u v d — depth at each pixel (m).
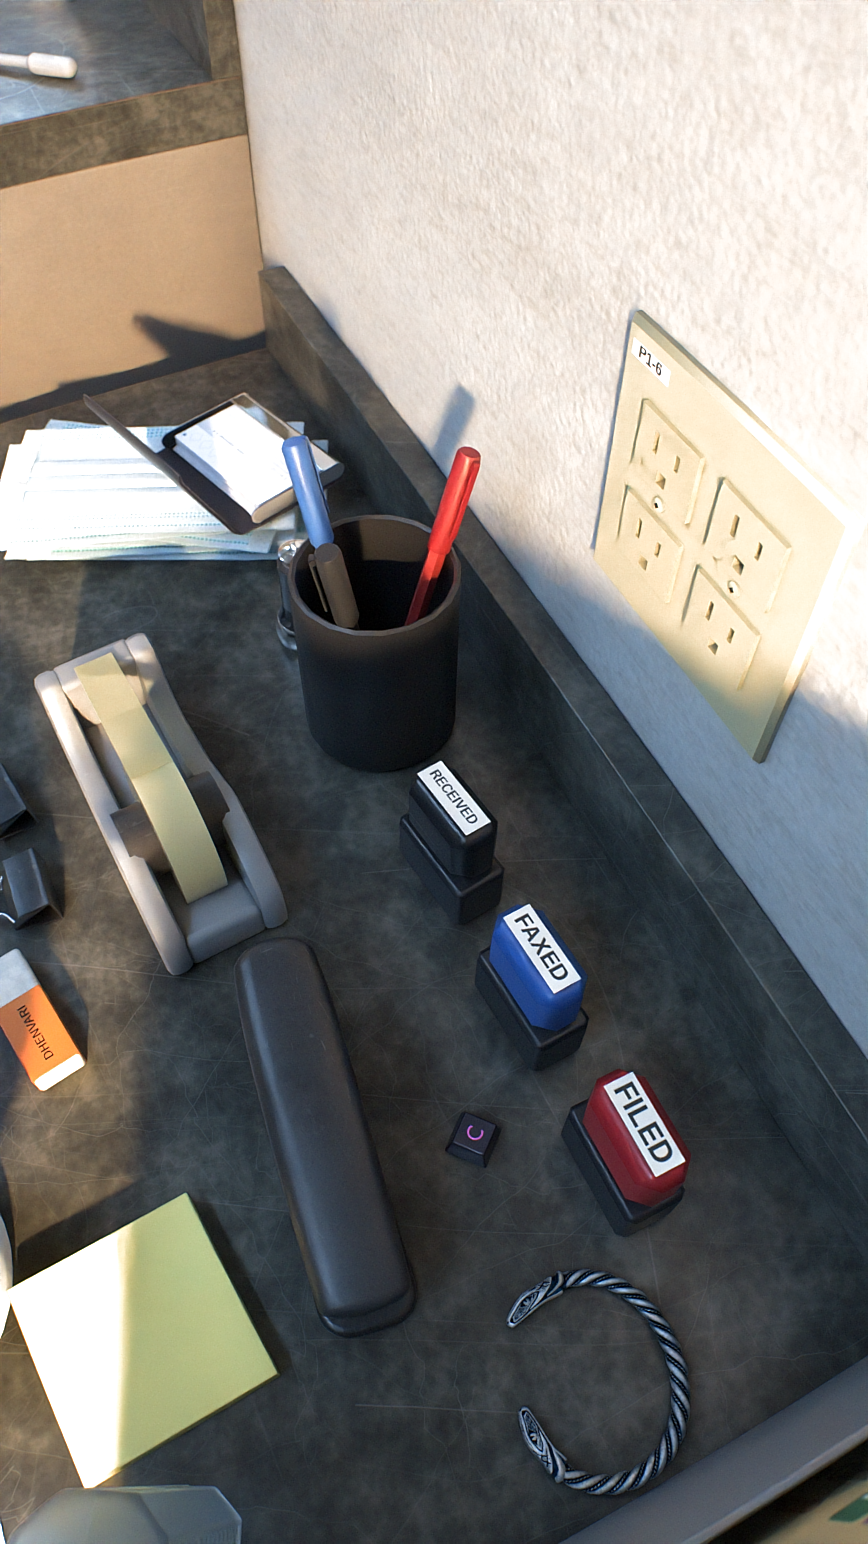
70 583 0.596
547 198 0.368
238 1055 0.438
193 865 0.431
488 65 0.368
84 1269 0.377
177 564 0.604
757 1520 0.264
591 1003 0.453
